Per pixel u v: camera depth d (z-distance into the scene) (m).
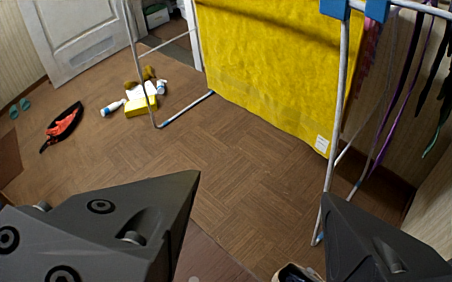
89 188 1.209
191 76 1.741
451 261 0.053
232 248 0.980
